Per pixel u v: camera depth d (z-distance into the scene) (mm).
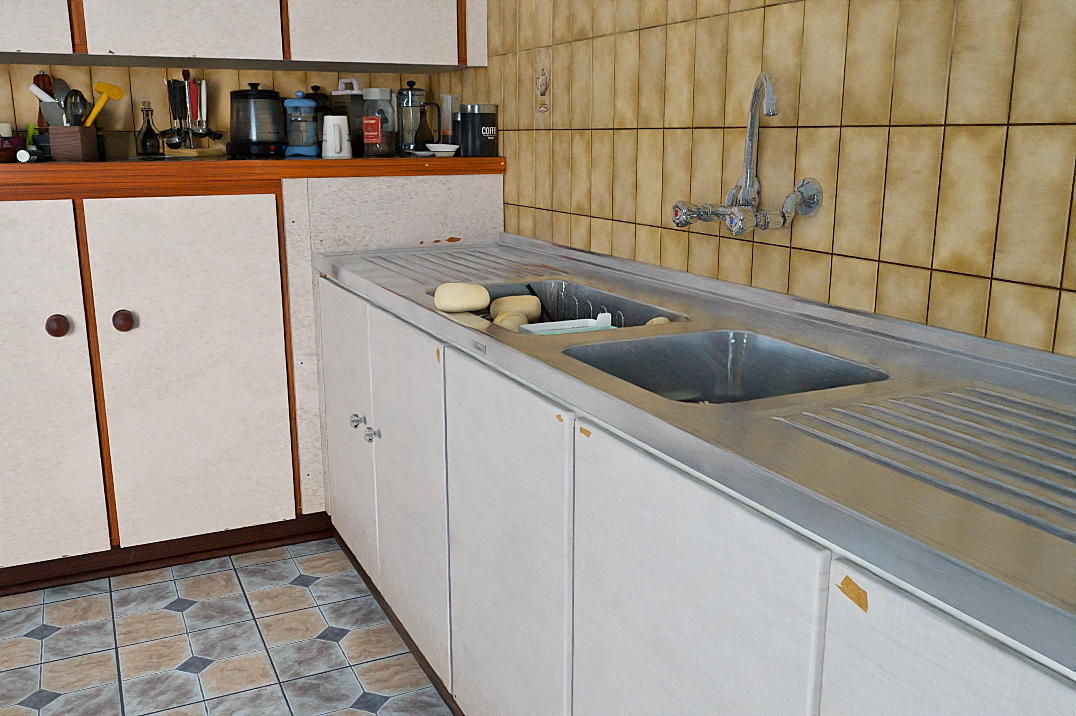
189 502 2481
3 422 2256
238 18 2376
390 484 2021
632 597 1125
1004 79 1223
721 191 1780
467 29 2637
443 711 1895
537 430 1320
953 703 704
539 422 1311
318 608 2309
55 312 2255
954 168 1306
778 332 1497
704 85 1792
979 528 754
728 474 920
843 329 1483
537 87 2417
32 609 2307
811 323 1547
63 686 1985
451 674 1781
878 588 763
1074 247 1160
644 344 1473
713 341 1525
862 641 784
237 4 2369
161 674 2028
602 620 1201
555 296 2046
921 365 1282
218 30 2362
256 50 2409
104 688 1977
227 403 2471
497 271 2210
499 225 2681
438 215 2598
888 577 776
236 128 2723
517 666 1475
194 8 2329
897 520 770
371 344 2045
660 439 1025
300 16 2438
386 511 2071
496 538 1500
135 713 1891
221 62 2557
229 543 2608
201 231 2358
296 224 2454
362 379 2142
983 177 1266
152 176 2259
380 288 1923
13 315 2219
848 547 781
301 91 2728
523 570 1415
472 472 1567
